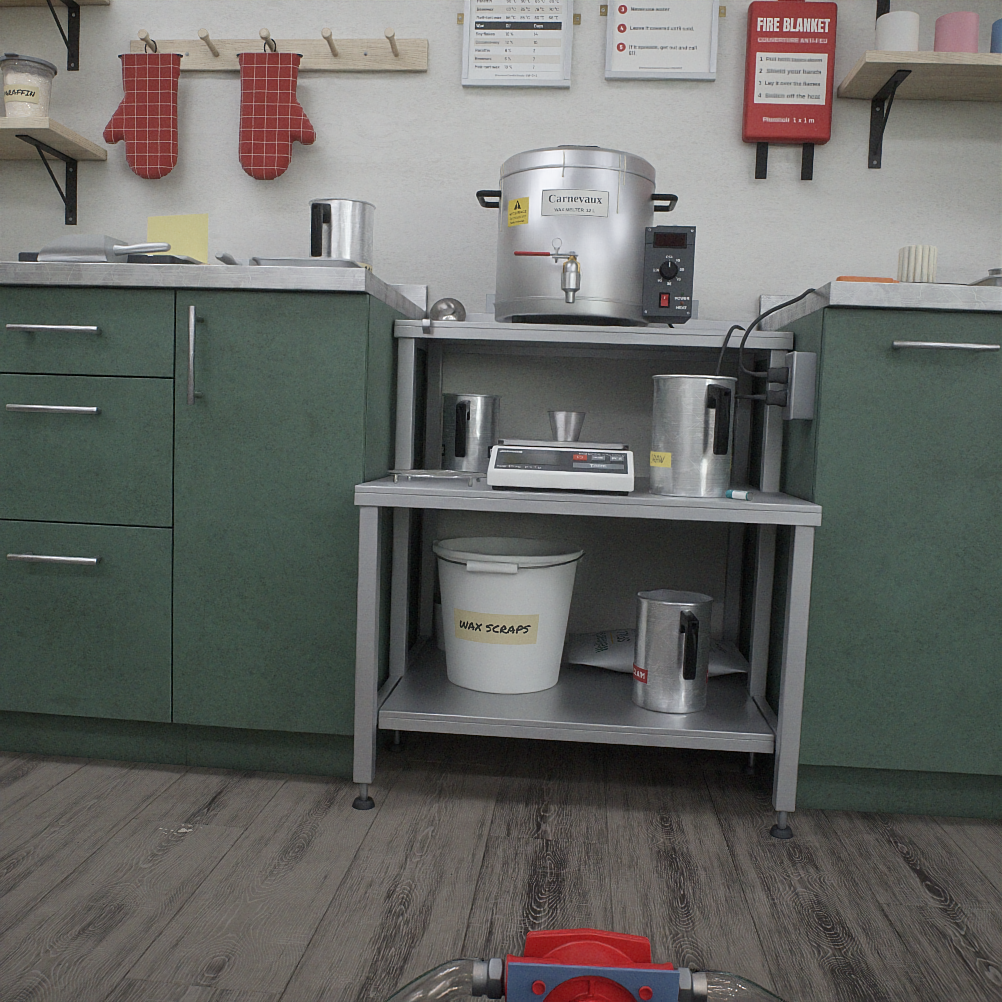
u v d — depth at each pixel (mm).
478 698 1736
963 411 1549
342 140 2210
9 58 2046
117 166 2259
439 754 1900
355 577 1658
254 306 1633
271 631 1679
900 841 1562
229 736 1769
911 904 1350
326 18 2189
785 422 1828
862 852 1517
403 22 2176
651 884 1389
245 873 1373
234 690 1694
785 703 1543
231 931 1216
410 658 2023
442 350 2198
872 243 2130
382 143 2203
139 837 1473
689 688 1685
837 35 2098
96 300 1656
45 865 1367
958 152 2097
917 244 2122
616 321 1846
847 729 1608
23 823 1501
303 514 1656
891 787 1674
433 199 2204
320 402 1638
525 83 2146
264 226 2242
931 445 1558
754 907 1330
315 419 1641
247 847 1457
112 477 1680
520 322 1852
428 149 2195
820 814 1665
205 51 2201
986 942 1250
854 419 1565
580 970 792
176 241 1957
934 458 1559
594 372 2206
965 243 2113
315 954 1172
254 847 1458
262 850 1449
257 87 2144
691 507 1521
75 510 1691
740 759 1934
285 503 1658
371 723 1604
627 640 1968
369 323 1639
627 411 2207
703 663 1698
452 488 1572
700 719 1659
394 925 1249
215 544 1674
